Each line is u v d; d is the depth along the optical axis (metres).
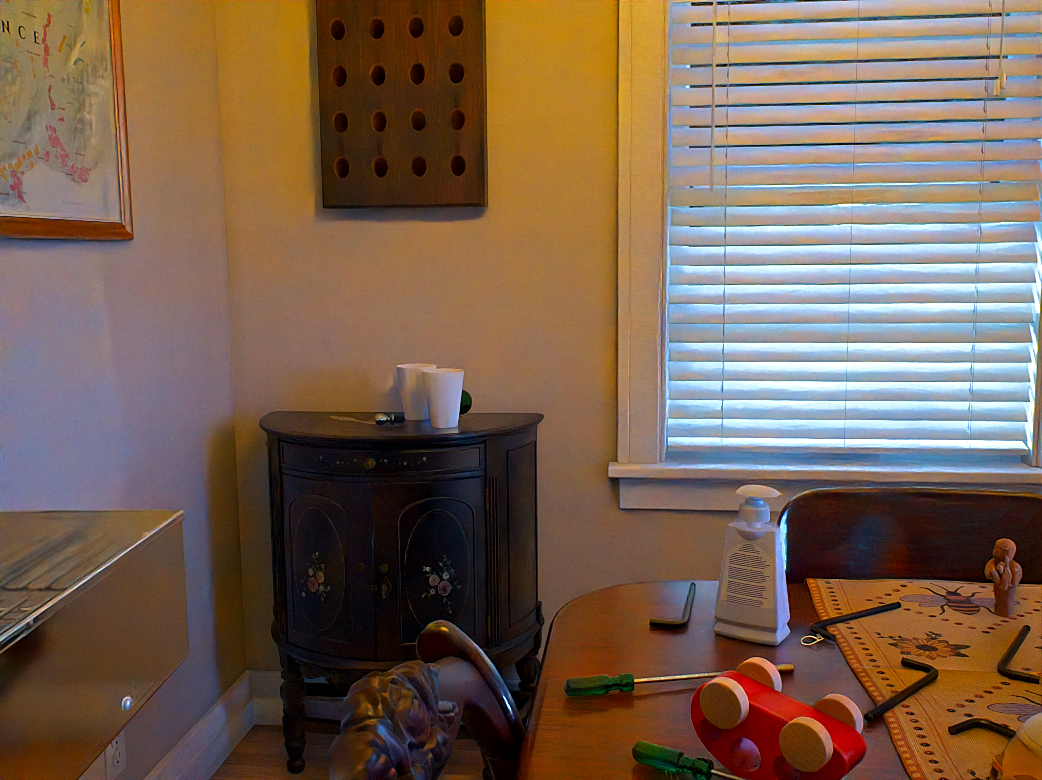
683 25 2.402
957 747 0.852
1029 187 2.287
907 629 1.119
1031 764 0.673
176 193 2.205
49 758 0.599
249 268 2.474
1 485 1.605
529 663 2.441
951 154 2.286
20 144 1.619
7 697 0.554
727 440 2.432
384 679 0.757
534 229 2.386
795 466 2.367
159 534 0.765
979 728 0.886
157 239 2.120
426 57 2.292
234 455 2.531
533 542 2.384
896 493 1.349
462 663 0.902
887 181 2.300
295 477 2.210
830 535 1.338
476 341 2.436
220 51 2.411
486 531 2.219
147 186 2.075
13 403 1.635
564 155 2.356
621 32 2.282
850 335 2.363
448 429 2.194
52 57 1.705
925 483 2.342
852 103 2.445
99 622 0.667
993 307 2.331
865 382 2.389
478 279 2.416
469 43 2.277
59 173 1.728
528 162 2.367
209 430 2.382
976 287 2.330
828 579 1.281
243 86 2.416
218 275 2.428
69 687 0.625
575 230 2.376
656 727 0.897
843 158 2.309
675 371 2.421
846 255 2.342
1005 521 1.320
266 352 2.497
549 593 2.500
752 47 2.315
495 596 2.246
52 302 1.742
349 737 0.694
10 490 1.628
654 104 2.302
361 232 2.432
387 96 2.313
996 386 2.353
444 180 2.324
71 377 1.801
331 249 2.445
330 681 2.232
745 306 2.394
